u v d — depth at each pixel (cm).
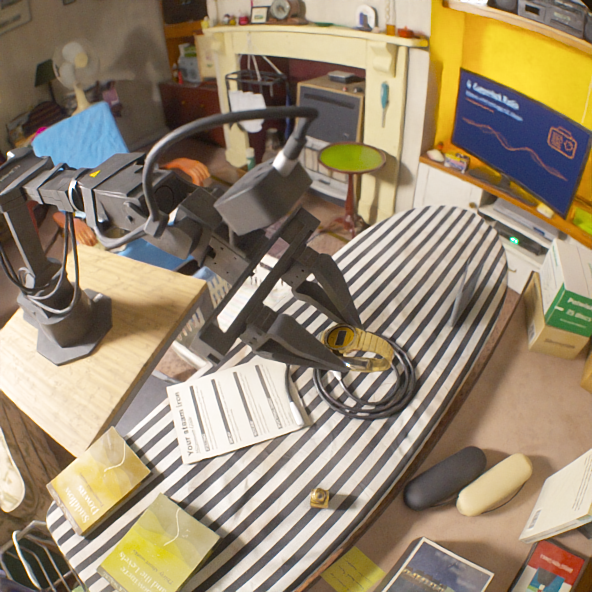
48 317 65.6
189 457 53.8
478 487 48.6
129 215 27.6
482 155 151.0
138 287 81.6
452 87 158.6
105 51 239.7
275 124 261.8
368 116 169.0
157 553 41.2
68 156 165.4
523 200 138.9
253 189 19.6
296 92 246.9
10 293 198.3
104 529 45.0
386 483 49.6
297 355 30.0
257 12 161.3
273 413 58.6
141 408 117.0
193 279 82.1
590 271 57.8
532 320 70.0
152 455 54.3
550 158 116.1
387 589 37.8
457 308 63.8
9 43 167.5
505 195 143.9
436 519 49.2
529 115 115.4
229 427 57.2
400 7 118.3
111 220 30.5
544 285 67.4
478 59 145.5
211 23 181.0
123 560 39.9
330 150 173.8
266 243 27.7
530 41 116.5
